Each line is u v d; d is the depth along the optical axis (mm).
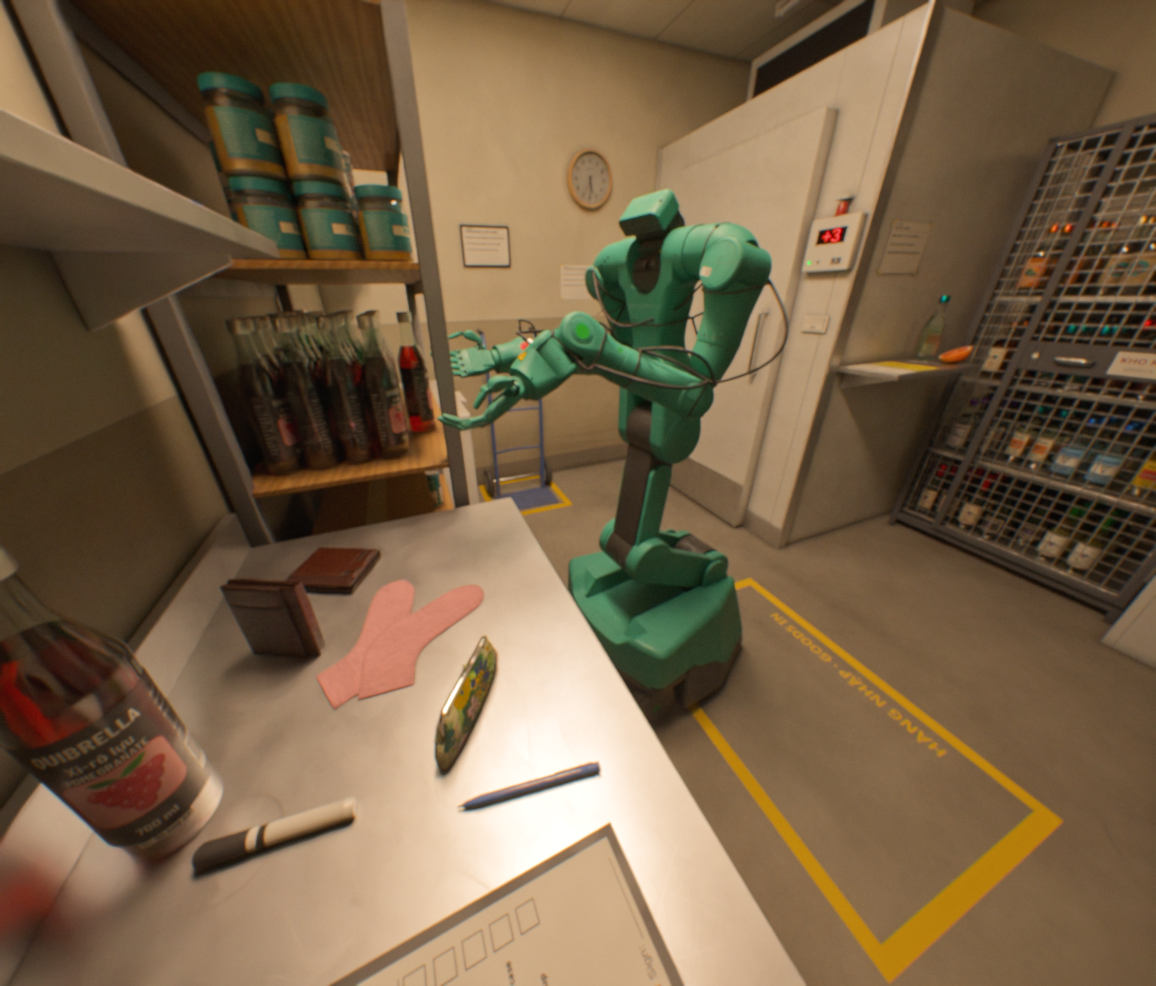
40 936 296
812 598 1850
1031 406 2115
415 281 1224
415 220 672
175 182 777
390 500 1039
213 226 362
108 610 441
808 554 2159
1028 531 1974
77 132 503
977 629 1667
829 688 1430
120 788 297
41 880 307
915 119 1423
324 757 409
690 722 1325
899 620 1719
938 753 1224
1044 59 1532
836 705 1371
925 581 1945
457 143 2137
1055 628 1665
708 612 1278
